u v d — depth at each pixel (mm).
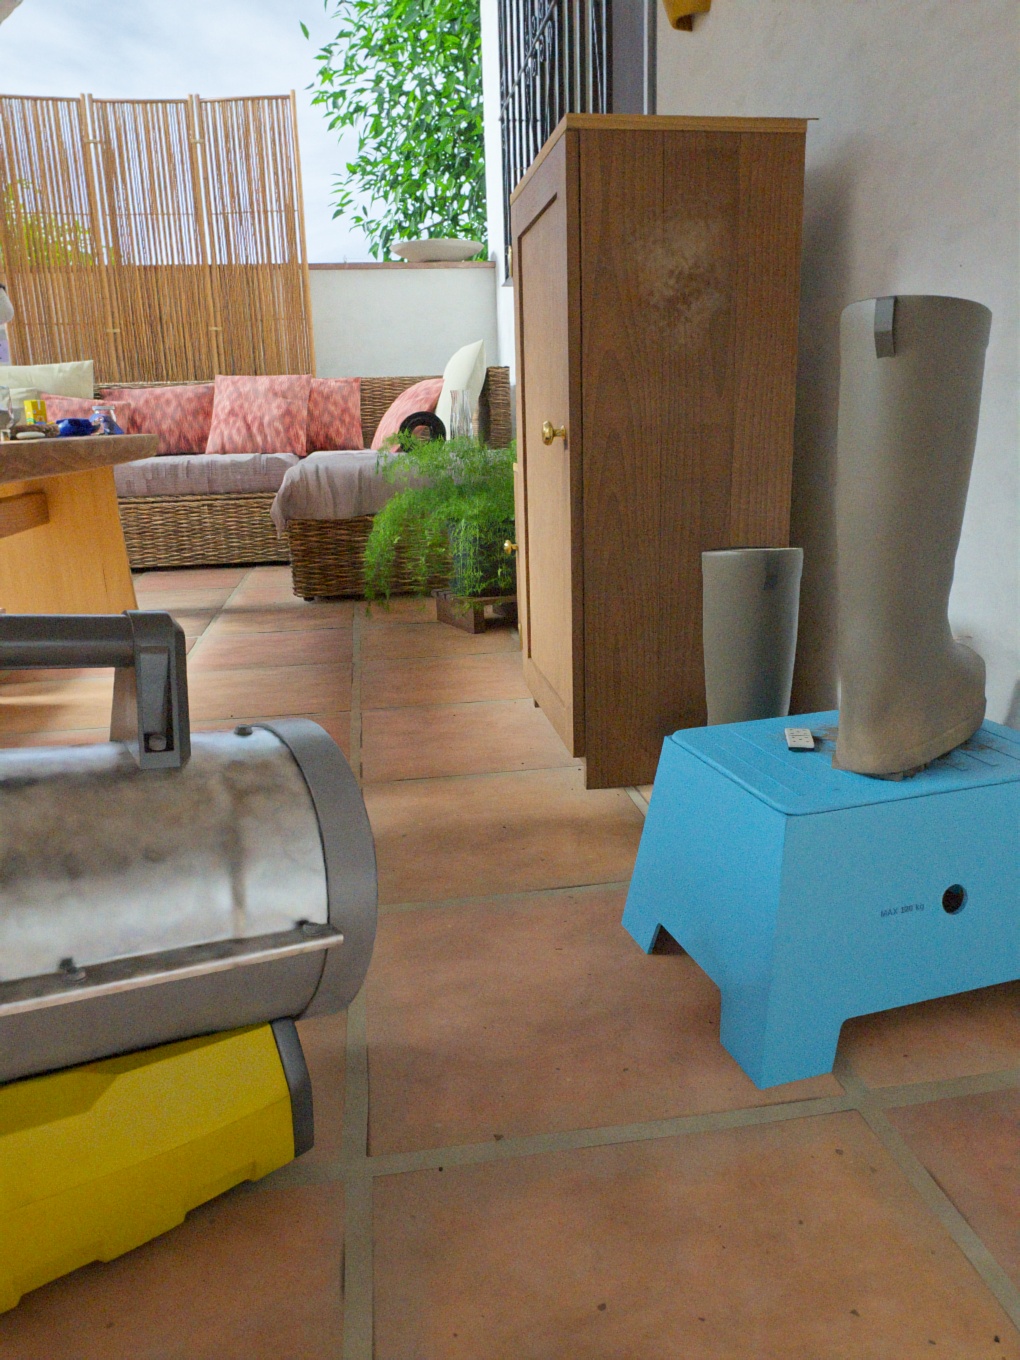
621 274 1310
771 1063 822
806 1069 832
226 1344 604
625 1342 599
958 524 813
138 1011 628
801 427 1577
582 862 1254
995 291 1077
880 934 840
